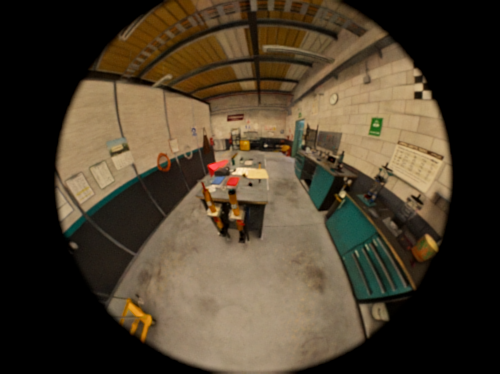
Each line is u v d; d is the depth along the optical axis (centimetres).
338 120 130.1
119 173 49.7
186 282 52.2
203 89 300.8
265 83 320.4
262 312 34.7
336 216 95.1
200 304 35.1
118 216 42.6
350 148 113.8
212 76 227.3
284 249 98.6
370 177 76.2
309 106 234.4
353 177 103.5
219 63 160.0
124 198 55.9
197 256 84.9
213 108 528.7
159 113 96.7
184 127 170.5
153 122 91.0
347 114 102.3
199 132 232.9
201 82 252.2
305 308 31.3
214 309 33.8
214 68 170.9
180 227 120.1
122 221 46.8
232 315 31.0
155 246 77.4
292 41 73.5
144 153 87.6
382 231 28.1
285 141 594.9
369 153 75.3
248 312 34.9
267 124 575.3
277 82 301.7
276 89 382.0
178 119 146.1
